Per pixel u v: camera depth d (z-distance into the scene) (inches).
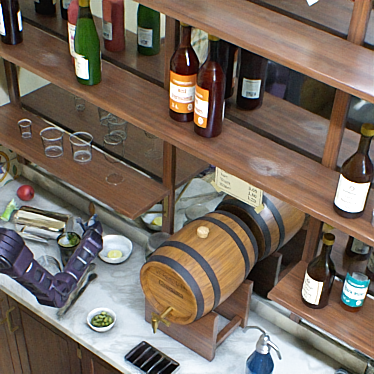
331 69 64.64
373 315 84.39
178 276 83.89
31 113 108.48
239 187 90.39
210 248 86.73
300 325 97.54
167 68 85.79
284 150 81.04
